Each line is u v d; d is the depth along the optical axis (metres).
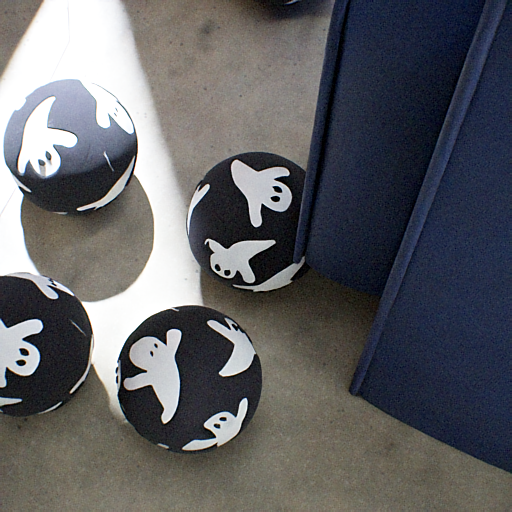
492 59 0.296
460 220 0.372
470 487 0.553
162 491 0.547
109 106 0.560
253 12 0.648
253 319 0.581
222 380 0.507
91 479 0.548
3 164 0.607
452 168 0.351
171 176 0.608
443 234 0.386
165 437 0.514
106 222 0.597
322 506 0.548
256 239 0.534
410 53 0.360
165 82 0.629
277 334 0.579
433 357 0.473
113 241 0.594
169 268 0.589
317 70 0.636
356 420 0.564
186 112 0.623
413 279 0.427
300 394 0.568
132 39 0.639
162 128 0.619
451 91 0.370
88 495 0.545
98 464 0.551
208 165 0.612
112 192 0.568
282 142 0.618
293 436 0.560
